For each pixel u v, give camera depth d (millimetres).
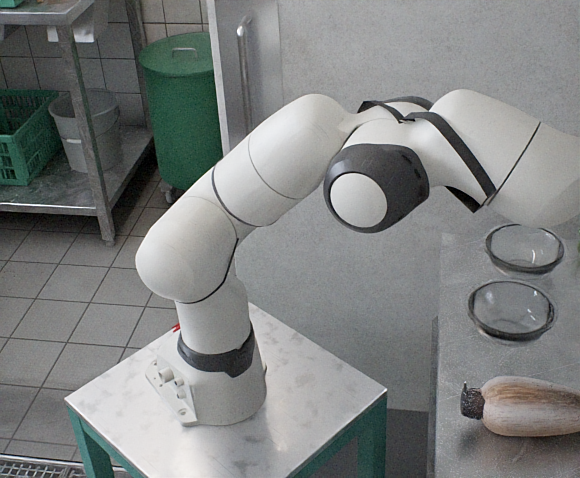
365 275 1638
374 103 982
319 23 1352
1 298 2773
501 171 850
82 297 2755
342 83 1407
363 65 1381
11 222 3171
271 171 984
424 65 1363
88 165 2801
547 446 1006
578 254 1328
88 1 2613
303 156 959
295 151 959
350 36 1356
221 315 1185
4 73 3436
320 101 964
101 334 2592
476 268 1311
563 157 846
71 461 2174
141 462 1240
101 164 3106
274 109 1457
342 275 1648
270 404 1326
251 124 1423
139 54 2961
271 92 1438
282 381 1368
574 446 1004
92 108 3203
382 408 1356
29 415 2316
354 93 1414
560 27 1289
